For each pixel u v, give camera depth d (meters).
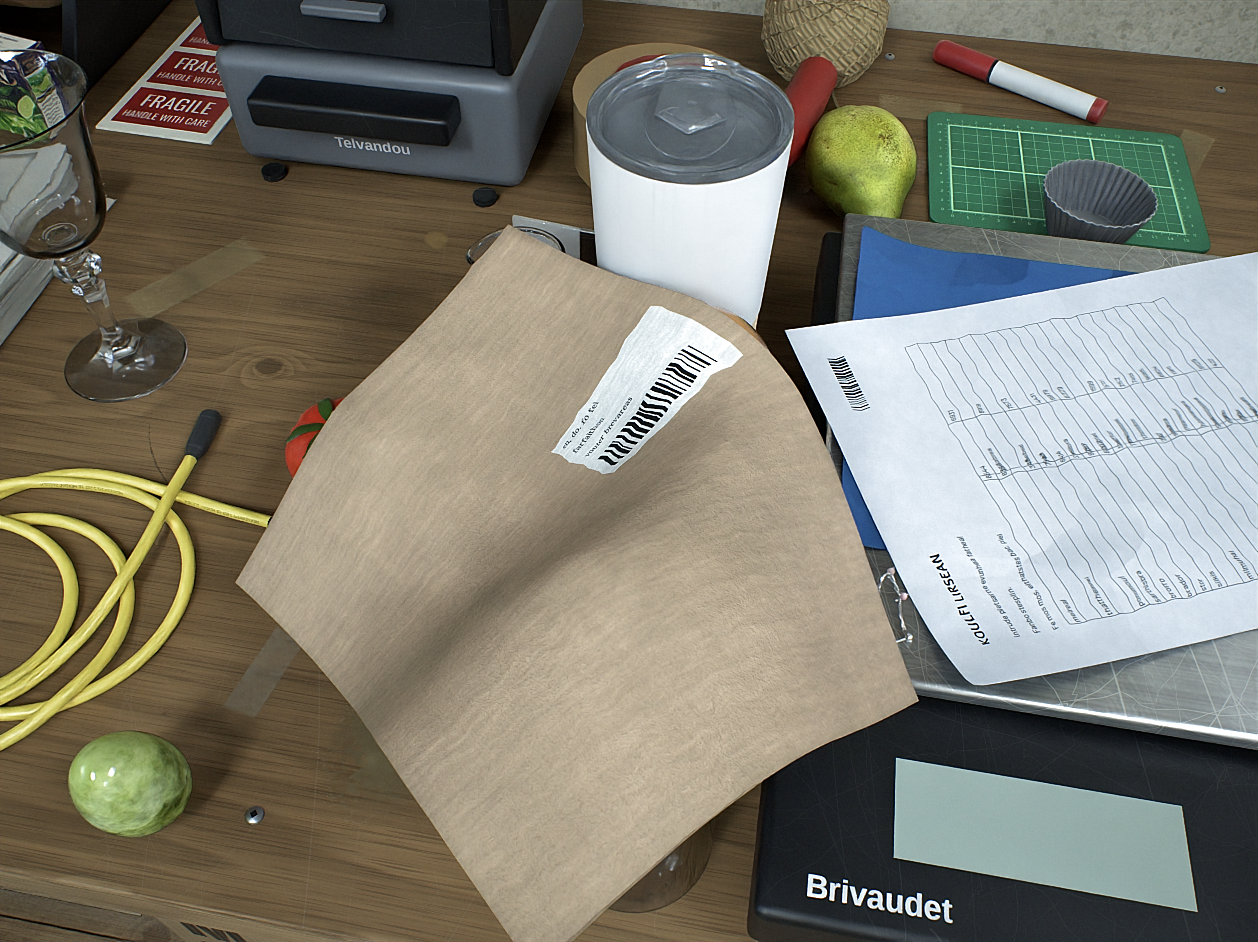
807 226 0.693
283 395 0.595
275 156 0.718
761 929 0.392
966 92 0.794
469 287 0.488
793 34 0.757
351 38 0.643
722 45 0.833
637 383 0.421
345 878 0.428
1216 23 0.819
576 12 0.788
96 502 0.547
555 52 0.740
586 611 0.300
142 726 0.469
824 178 0.671
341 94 0.652
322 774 0.456
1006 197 0.708
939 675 0.421
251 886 0.426
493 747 0.279
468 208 0.702
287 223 0.690
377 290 0.650
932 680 0.420
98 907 1.034
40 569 0.521
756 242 0.458
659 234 0.441
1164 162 0.734
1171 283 0.568
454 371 0.468
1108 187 0.685
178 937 1.052
